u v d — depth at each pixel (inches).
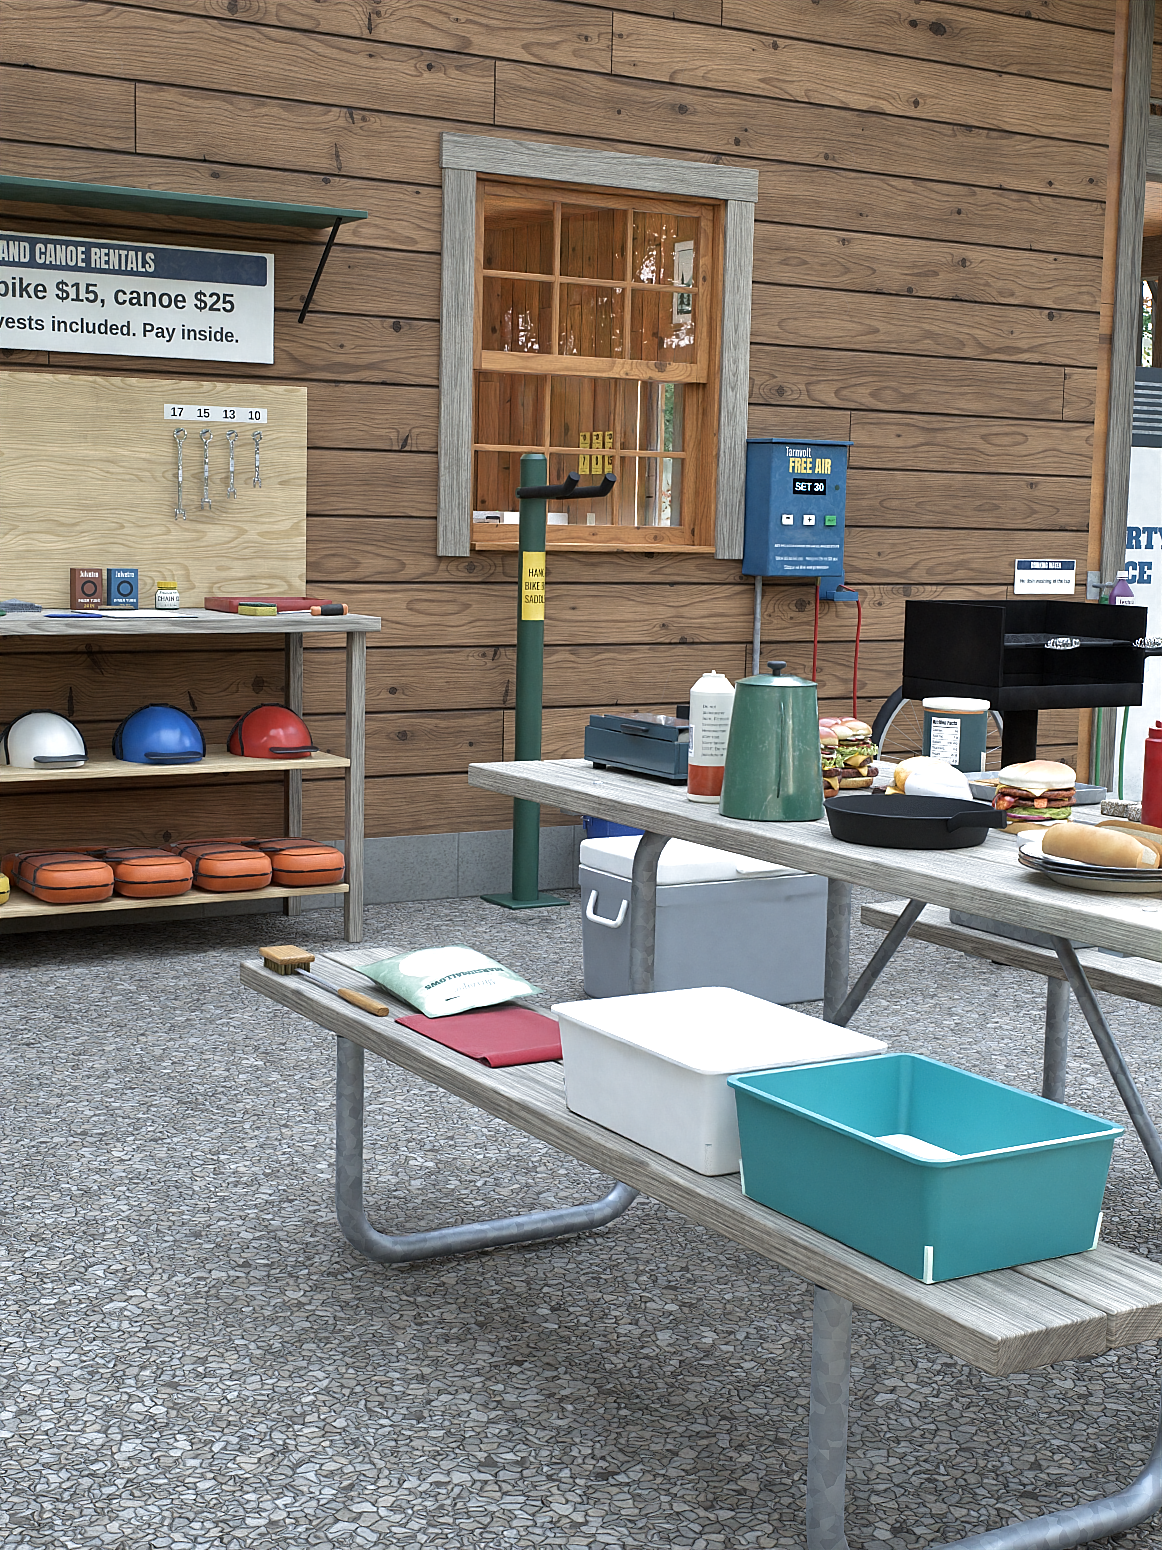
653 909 139.20
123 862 219.87
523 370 257.88
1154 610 330.33
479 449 258.19
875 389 282.94
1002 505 296.30
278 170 237.81
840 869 111.34
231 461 237.05
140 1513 100.56
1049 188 293.91
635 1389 116.07
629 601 267.51
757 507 271.74
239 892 224.92
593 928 207.02
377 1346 121.15
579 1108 104.92
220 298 235.43
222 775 242.85
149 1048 185.58
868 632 287.09
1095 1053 191.63
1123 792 331.53
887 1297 83.28
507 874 263.23
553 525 264.32
